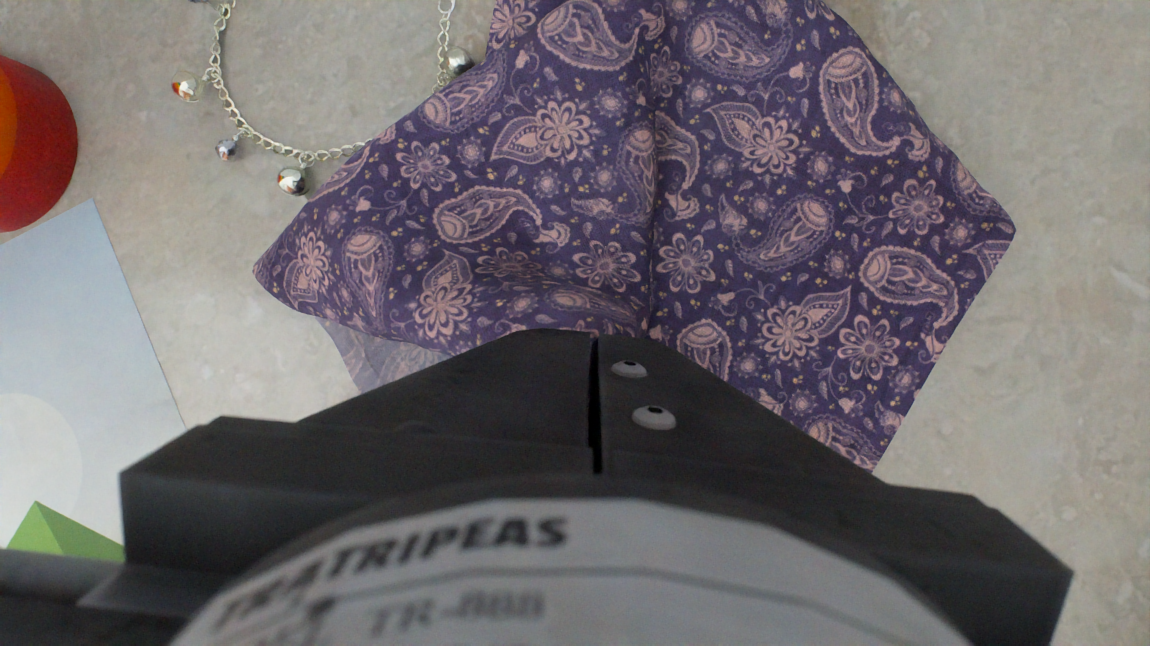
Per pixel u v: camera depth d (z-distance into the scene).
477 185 0.177
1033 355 0.180
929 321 0.180
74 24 0.205
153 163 0.202
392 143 0.173
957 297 0.179
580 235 0.174
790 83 0.175
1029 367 0.180
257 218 0.199
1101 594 0.177
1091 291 0.179
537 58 0.165
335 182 0.174
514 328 0.137
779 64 0.173
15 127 0.183
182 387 0.200
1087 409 0.178
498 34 0.188
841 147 0.177
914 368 0.181
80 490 0.201
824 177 0.180
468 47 0.194
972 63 0.182
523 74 0.167
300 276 0.182
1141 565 0.176
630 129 0.168
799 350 0.184
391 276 0.159
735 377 0.185
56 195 0.202
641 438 0.075
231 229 0.199
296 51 0.199
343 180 0.172
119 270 0.202
